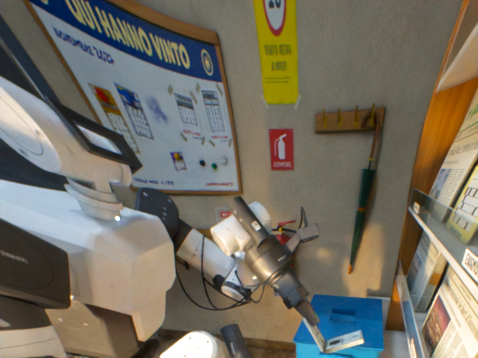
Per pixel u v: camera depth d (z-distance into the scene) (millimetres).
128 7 1670
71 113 486
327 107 1614
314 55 1554
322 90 1591
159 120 1814
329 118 1619
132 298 551
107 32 1732
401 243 1105
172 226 720
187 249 776
